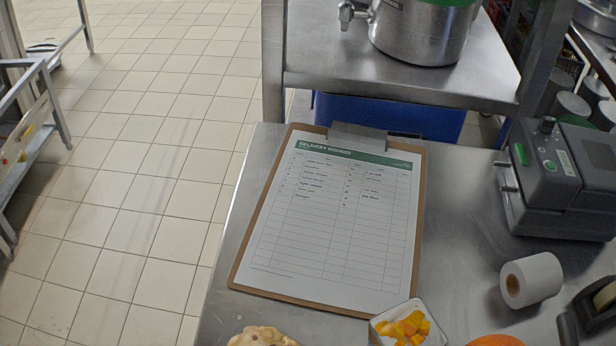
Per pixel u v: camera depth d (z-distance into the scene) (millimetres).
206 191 1747
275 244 549
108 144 1907
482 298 512
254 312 486
